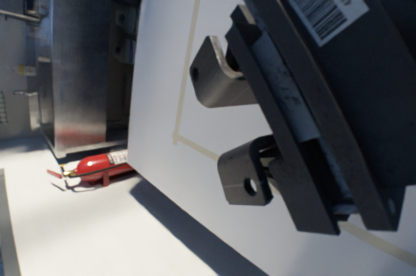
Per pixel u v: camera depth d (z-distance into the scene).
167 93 0.610
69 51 0.920
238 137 0.460
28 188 0.815
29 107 1.260
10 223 0.656
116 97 1.811
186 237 0.740
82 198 0.837
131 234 0.702
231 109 0.463
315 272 0.372
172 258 0.636
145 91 0.689
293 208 0.069
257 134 0.427
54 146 1.074
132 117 0.771
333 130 0.050
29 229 0.615
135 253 0.626
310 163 0.062
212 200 0.540
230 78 0.094
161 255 0.639
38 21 0.979
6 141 1.198
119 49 1.315
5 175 0.861
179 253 0.661
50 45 0.865
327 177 0.065
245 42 0.066
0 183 0.849
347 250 0.330
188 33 0.522
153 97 0.662
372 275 0.305
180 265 0.615
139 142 0.758
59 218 0.696
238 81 0.096
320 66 0.051
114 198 0.886
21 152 1.104
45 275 0.486
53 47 0.855
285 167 0.067
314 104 0.052
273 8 0.053
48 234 0.617
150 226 0.762
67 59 0.925
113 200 0.871
